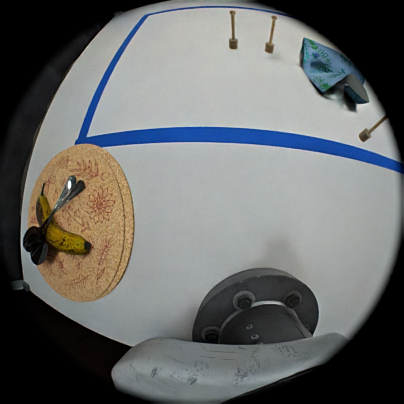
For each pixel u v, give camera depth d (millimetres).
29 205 299
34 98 294
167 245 256
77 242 235
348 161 238
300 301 177
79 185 271
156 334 237
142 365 64
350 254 216
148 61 321
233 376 59
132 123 294
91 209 270
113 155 289
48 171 300
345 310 199
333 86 253
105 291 251
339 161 240
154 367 64
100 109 313
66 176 289
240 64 290
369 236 213
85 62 368
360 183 229
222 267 243
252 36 304
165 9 381
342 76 205
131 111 299
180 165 271
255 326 136
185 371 63
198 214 257
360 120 243
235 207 253
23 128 298
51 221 255
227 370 63
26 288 268
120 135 294
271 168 254
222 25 322
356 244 217
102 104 315
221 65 294
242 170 259
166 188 268
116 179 272
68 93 349
